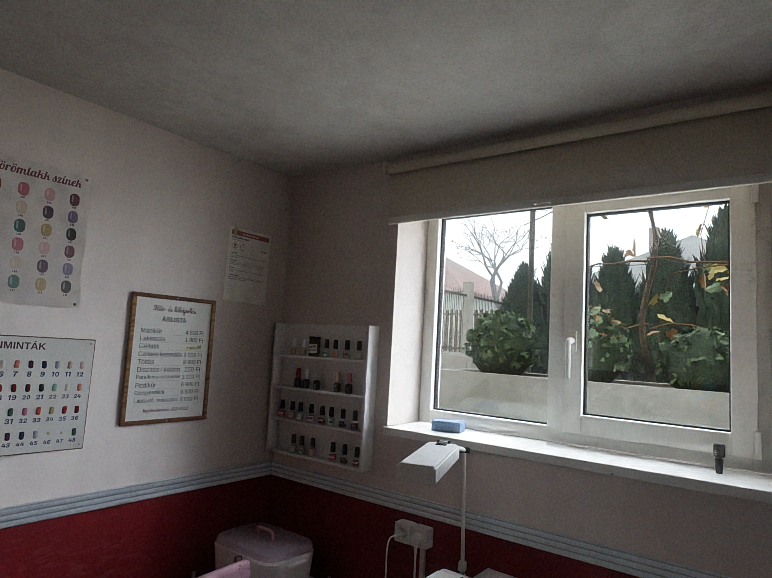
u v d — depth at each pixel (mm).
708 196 1607
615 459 1567
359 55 1370
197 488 2020
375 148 2013
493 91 1521
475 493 1748
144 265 1879
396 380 2033
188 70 1498
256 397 2260
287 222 2412
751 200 1533
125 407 1803
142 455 1864
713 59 1299
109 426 1776
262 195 2301
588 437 1754
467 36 1261
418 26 1232
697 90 1452
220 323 2124
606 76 1406
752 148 1383
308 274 2315
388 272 2059
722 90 1444
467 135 1843
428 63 1390
